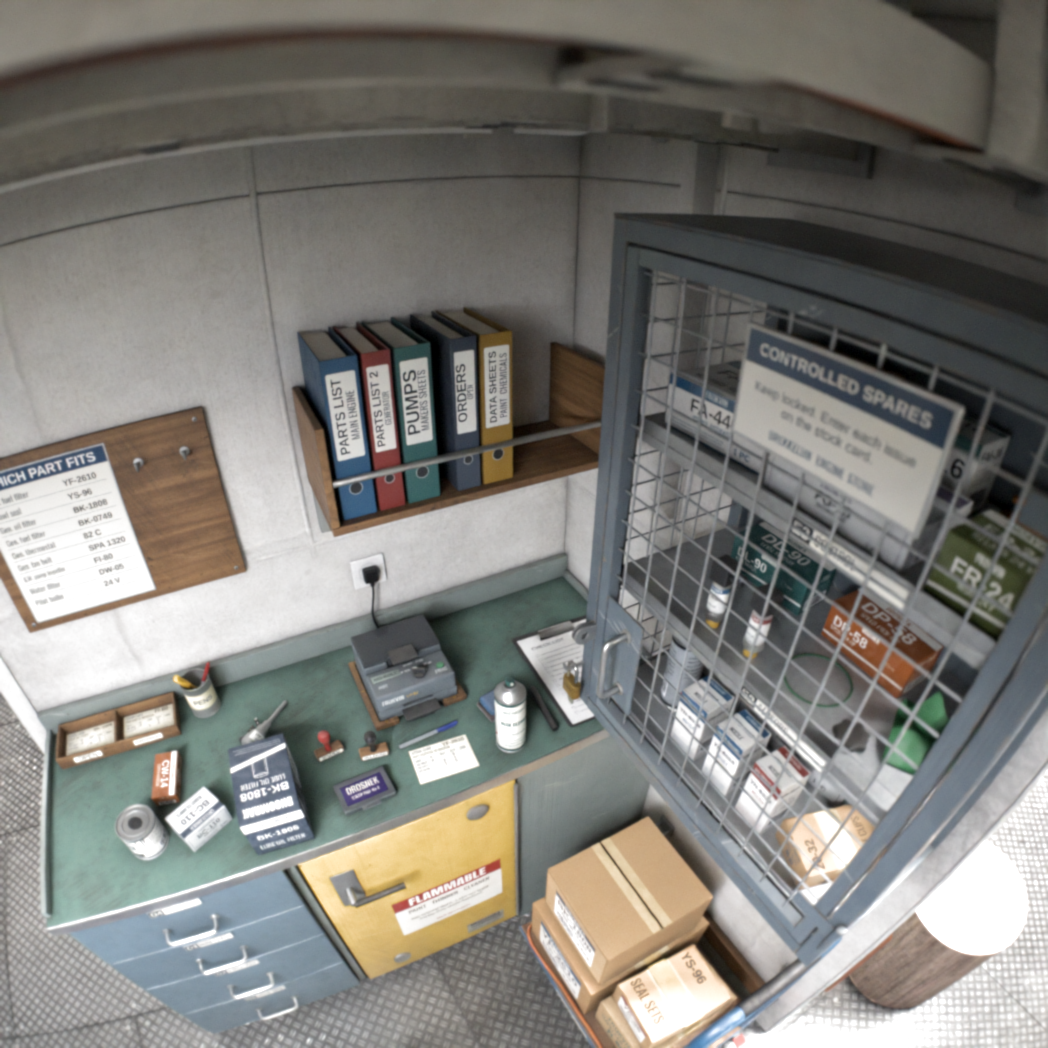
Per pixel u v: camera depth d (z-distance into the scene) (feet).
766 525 3.201
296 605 4.720
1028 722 2.125
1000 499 2.155
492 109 1.524
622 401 2.581
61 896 2.938
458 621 5.369
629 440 2.676
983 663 1.499
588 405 4.422
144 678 4.315
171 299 3.224
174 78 0.586
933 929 3.992
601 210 4.009
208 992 3.866
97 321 3.053
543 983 5.216
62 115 0.539
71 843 3.271
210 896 3.296
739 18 0.501
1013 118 0.713
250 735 4.056
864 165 2.226
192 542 3.978
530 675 4.843
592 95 1.608
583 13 0.440
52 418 3.157
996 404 2.074
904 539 1.734
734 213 3.025
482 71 0.764
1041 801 6.480
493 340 3.598
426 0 0.383
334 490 3.754
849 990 4.907
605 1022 4.272
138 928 3.130
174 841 3.423
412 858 4.181
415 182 3.591
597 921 4.108
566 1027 4.833
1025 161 0.727
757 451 2.291
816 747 2.193
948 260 1.913
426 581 5.254
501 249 4.107
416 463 3.710
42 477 3.227
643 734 3.222
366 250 3.671
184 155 2.856
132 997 4.590
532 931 5.211
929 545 1.816
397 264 3.816
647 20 0.466
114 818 3.494
